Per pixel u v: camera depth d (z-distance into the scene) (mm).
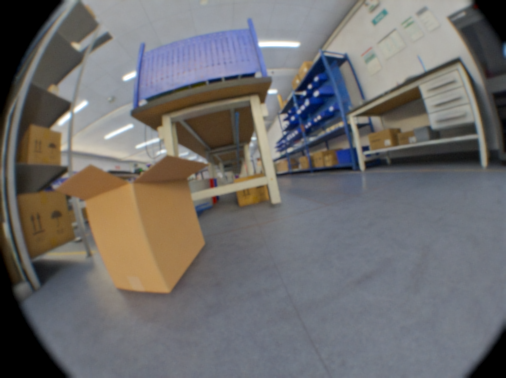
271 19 1706
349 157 2197
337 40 2092
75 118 1815
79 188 202
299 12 1568
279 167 6305
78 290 208
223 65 809
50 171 345
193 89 761
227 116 1245
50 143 308
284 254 419
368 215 524
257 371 113
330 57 2052
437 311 95
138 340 136
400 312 135
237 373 110
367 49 1624
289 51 2656
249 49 829
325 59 1939
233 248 522
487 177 313
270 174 1001
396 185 803
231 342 165
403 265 225
